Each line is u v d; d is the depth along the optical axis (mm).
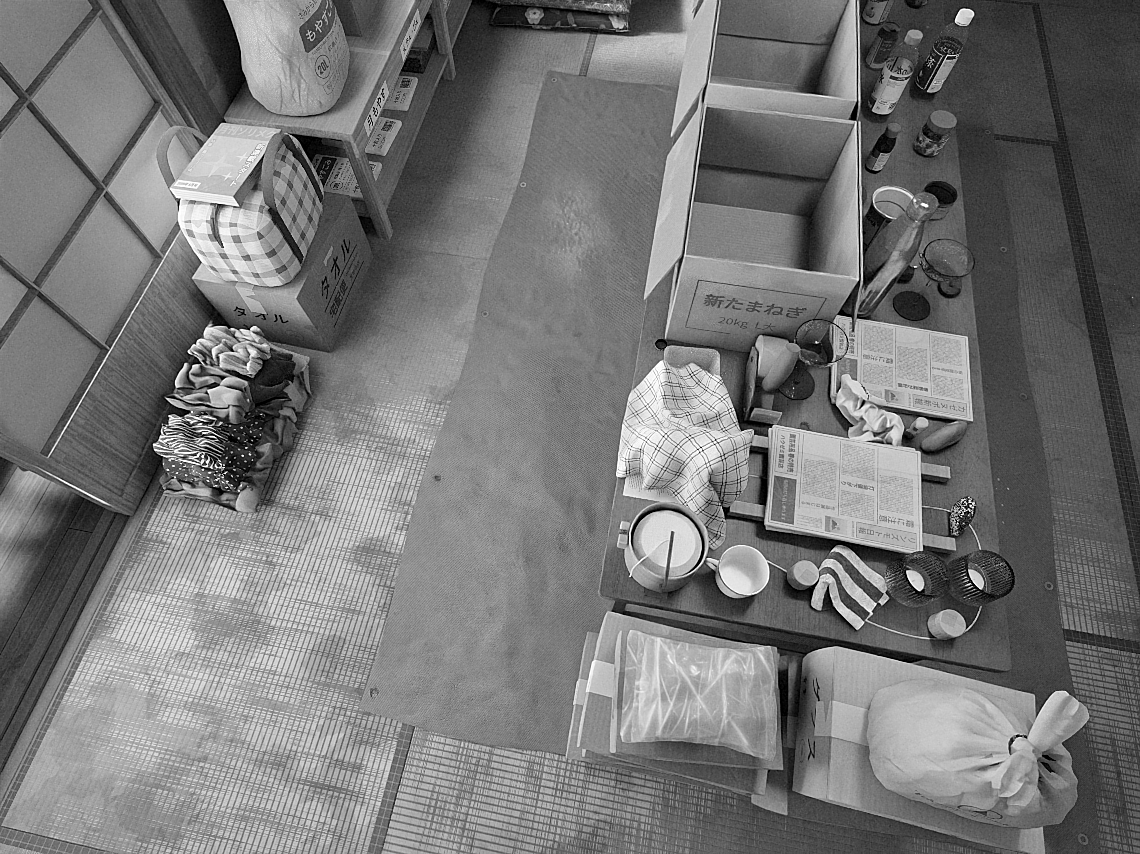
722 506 1193
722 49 1639
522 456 1846
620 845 1438
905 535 1126
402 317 2061
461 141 2405
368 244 2108
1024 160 2346
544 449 1854
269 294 1764
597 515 1768
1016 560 1707
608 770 1502
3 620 1658
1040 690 1569
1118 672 1589
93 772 1507
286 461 1846
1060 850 1427
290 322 1871
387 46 1945
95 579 1698
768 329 1257
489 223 2230
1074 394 1926
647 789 1485
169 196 1744
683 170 1261
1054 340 2009
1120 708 1553
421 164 2355
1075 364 1971
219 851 1437
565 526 1754
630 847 1436
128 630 1646
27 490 1812
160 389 1807
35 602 1678
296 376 1942
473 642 1625
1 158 1287
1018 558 1710
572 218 2234
